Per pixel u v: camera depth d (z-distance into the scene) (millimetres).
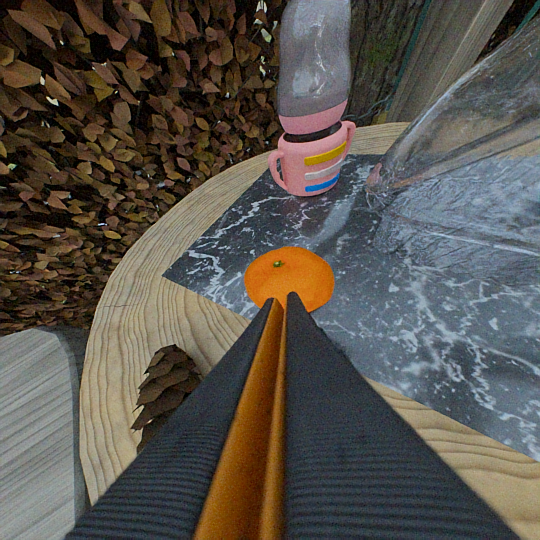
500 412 83
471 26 216
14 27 213
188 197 256
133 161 370
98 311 181
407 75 286
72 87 242
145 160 368
